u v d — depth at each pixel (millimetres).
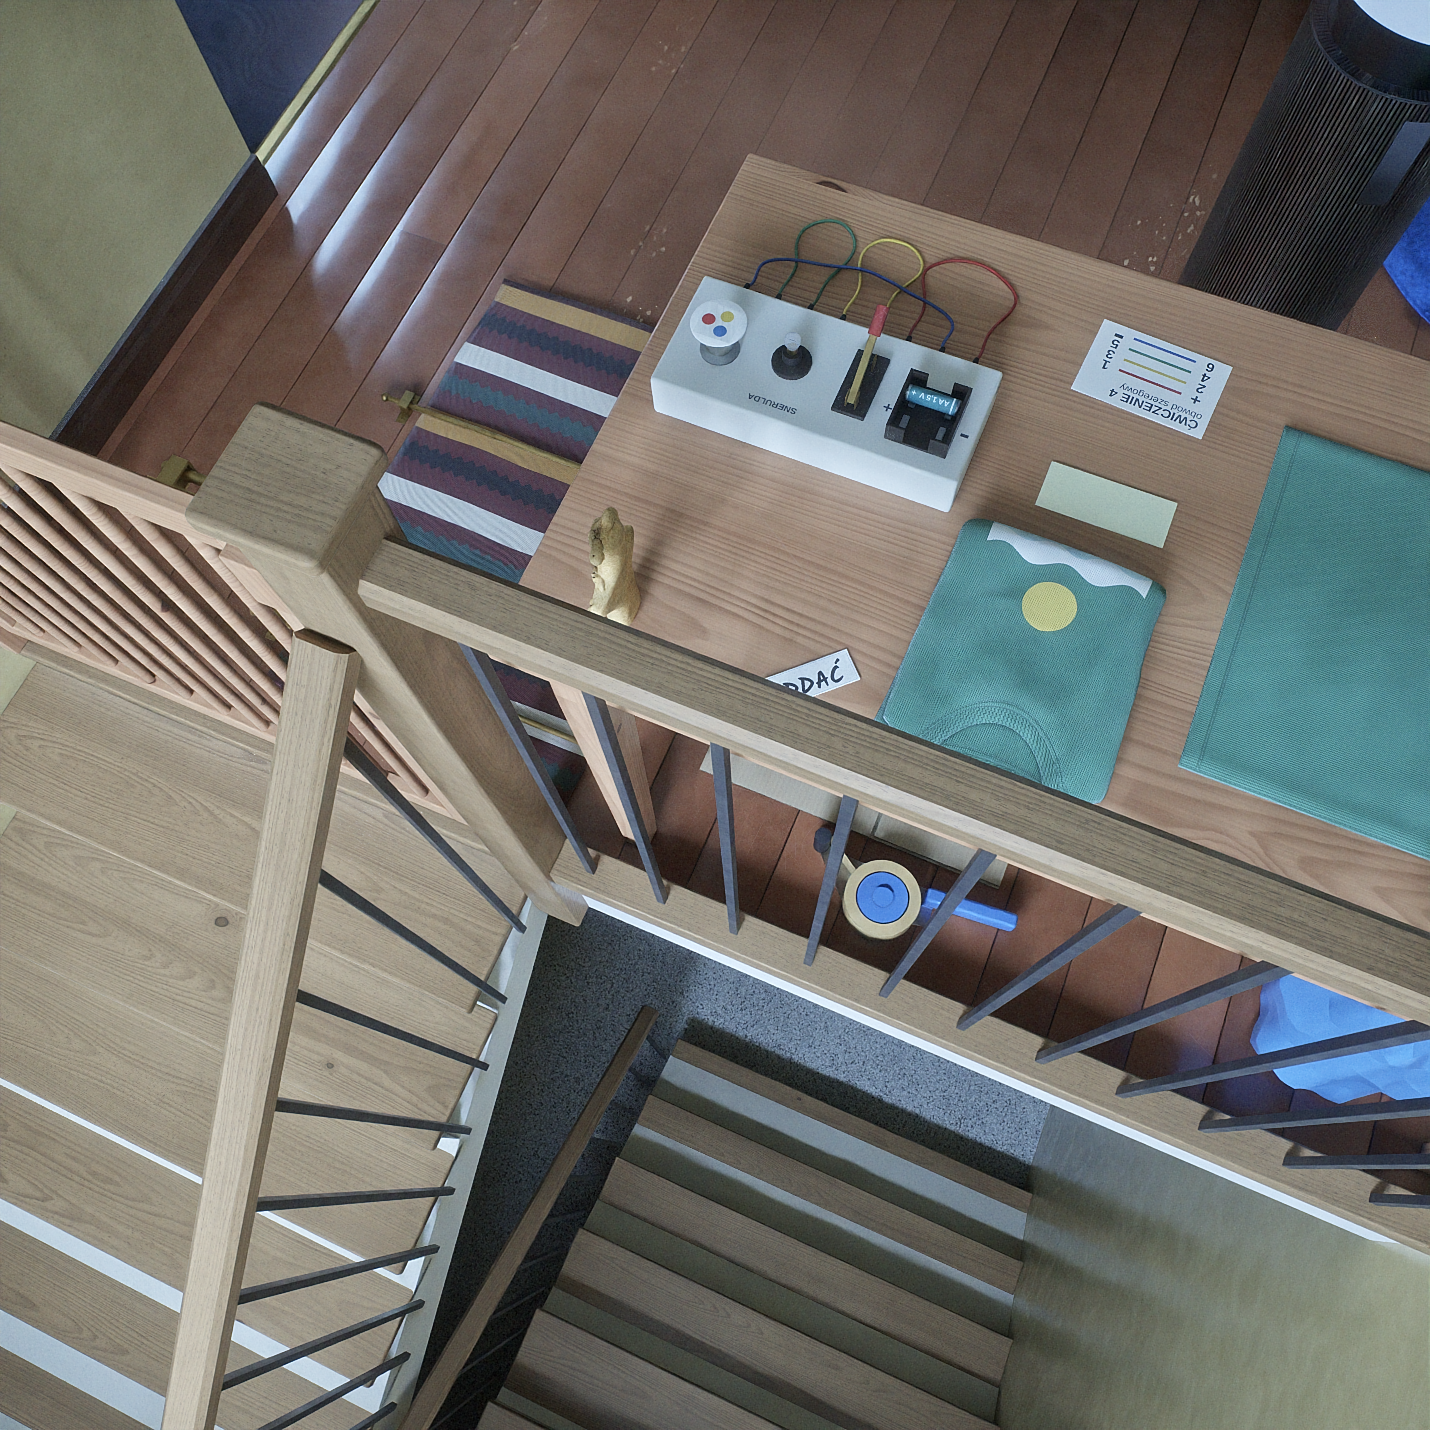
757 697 843
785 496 1125
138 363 2077
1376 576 1073
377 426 2068
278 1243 2290
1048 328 1182
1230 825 1002
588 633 864
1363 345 1164
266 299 2171
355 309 2157
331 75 2357
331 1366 2214
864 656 1066
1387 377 1151
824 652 1069
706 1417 3280
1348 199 1481
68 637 1785
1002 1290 3857
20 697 2109
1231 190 1622
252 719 1719
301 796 1020
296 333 2142
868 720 840
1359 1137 1622
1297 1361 1925
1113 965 1712
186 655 1511
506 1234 4296
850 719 835
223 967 2114
